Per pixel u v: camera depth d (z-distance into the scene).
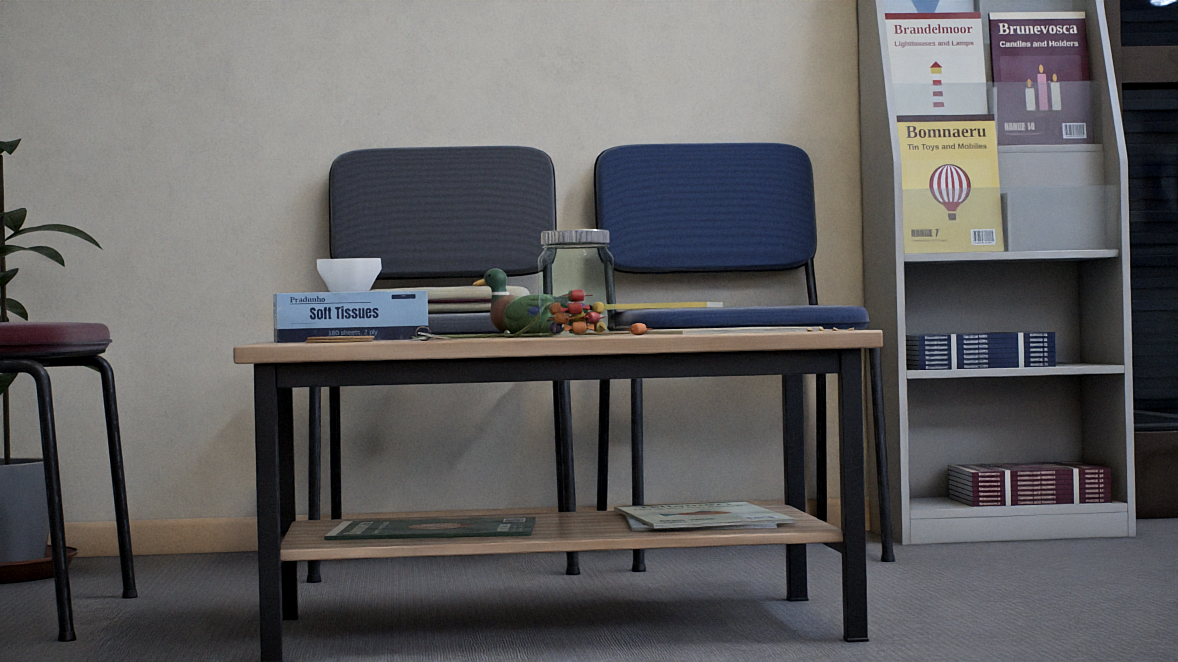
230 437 4.198
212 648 2.929
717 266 4.182
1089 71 4.232
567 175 4.263
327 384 2.789
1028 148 4.147
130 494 4.179
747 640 2.888
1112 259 4.123
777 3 4.305
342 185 4.135
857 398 2.852
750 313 3.741
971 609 3.136
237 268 4.199
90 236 3.938
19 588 3.666
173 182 4.186
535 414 4.258
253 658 2.832
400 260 4.115
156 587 3.635
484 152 4.157
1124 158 4.069
